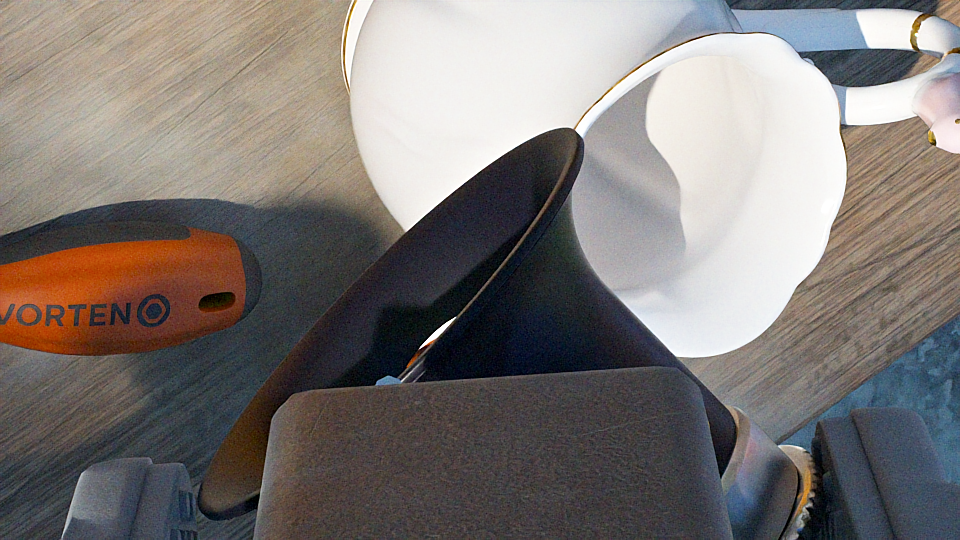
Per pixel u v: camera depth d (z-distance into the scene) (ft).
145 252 1.834
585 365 0.820
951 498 0.813
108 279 1.817
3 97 1.824
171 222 1.915
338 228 1.980
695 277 1.762
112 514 0.842
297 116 1.932
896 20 1.797
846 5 2.122
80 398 1.931
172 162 1.899
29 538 1.952
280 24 1.900
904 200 2.219
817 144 1.714
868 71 2.155
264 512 0.598
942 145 1.669
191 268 1.848
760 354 2.206
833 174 1.721
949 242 2.257
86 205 1.880
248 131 1.918
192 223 1.923
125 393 1.946
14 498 1.935
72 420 1.934
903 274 2.246
